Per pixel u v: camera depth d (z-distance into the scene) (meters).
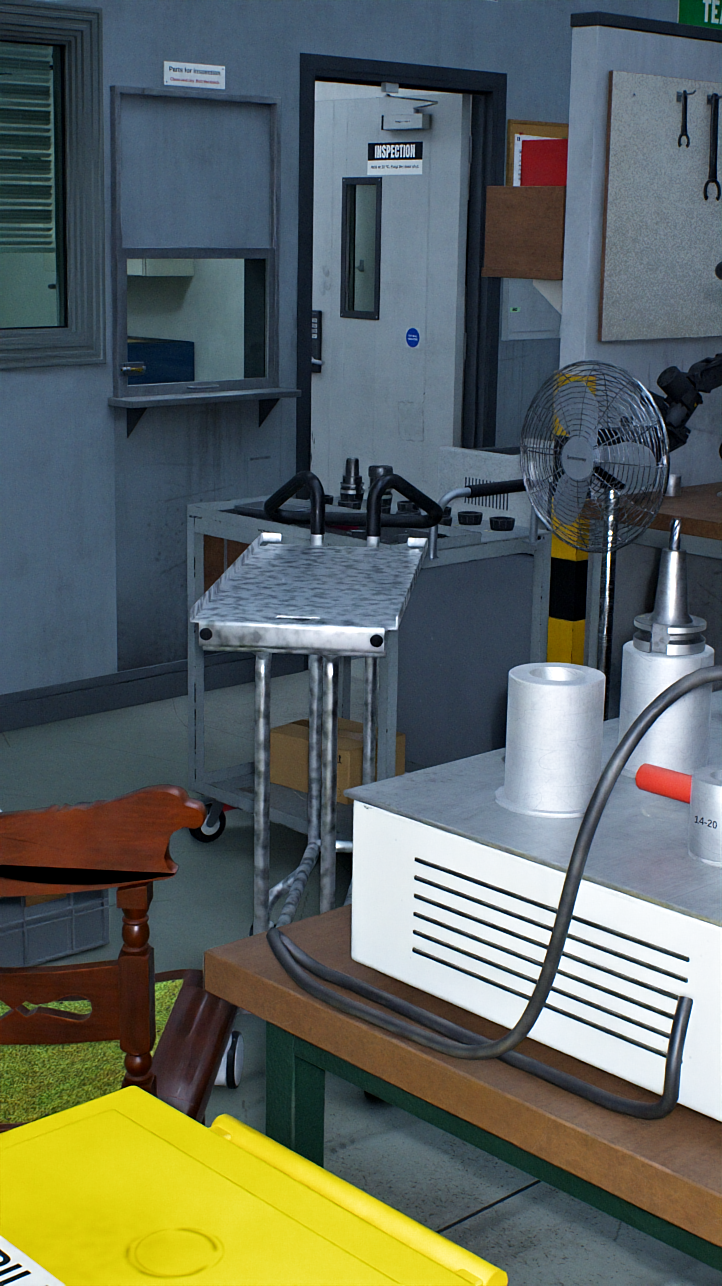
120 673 5.842
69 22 5.283
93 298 5.511
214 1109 3.221
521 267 4.449
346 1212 1.359
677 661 1.563
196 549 4.440
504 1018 1.447
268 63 5.821
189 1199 1.351
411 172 6.818
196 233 5.747
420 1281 1.271
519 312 6.804
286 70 5.876
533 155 4.542
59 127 5.398
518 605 4.665
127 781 5.103
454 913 1.470
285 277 6.028
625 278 4.306
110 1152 1.417
